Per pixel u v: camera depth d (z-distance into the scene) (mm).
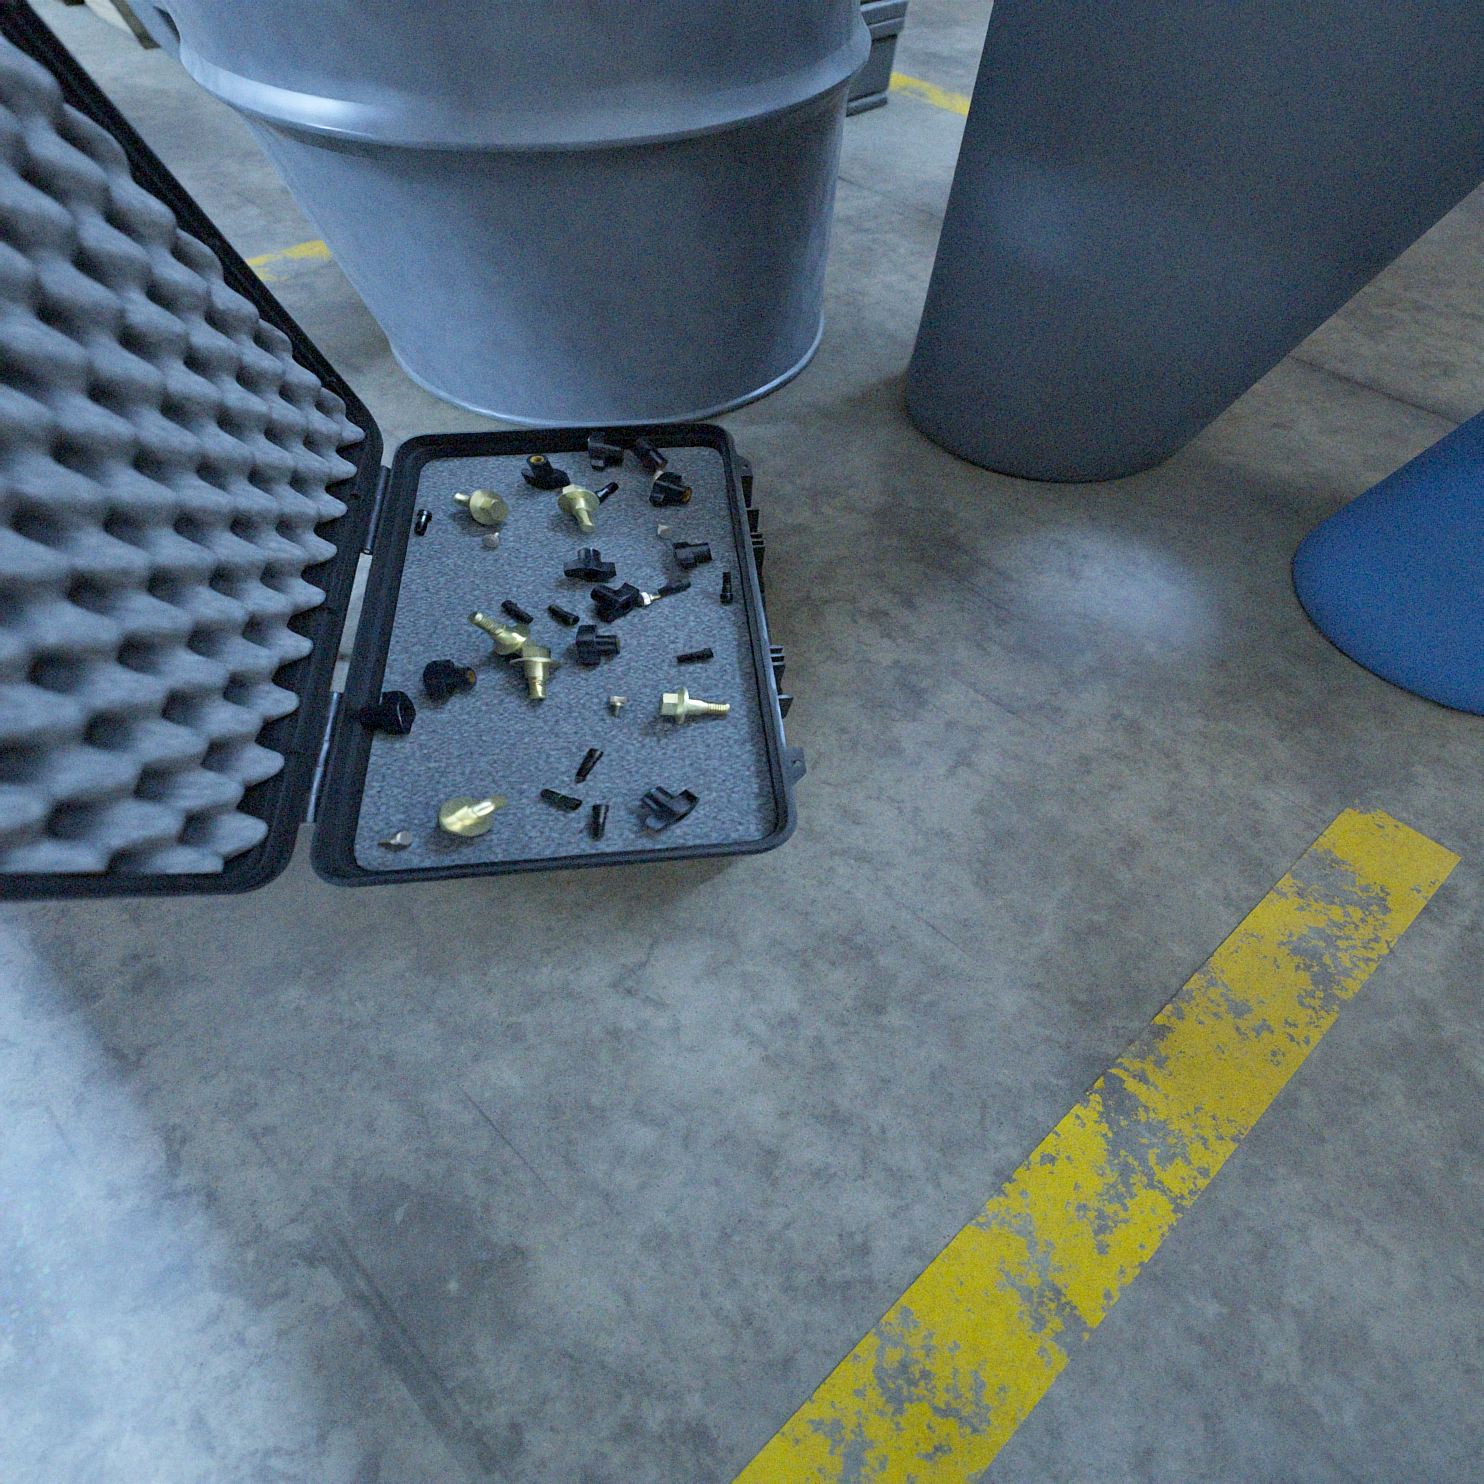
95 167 251
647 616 407
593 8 356
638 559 431
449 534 438
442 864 328
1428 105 316
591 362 588
